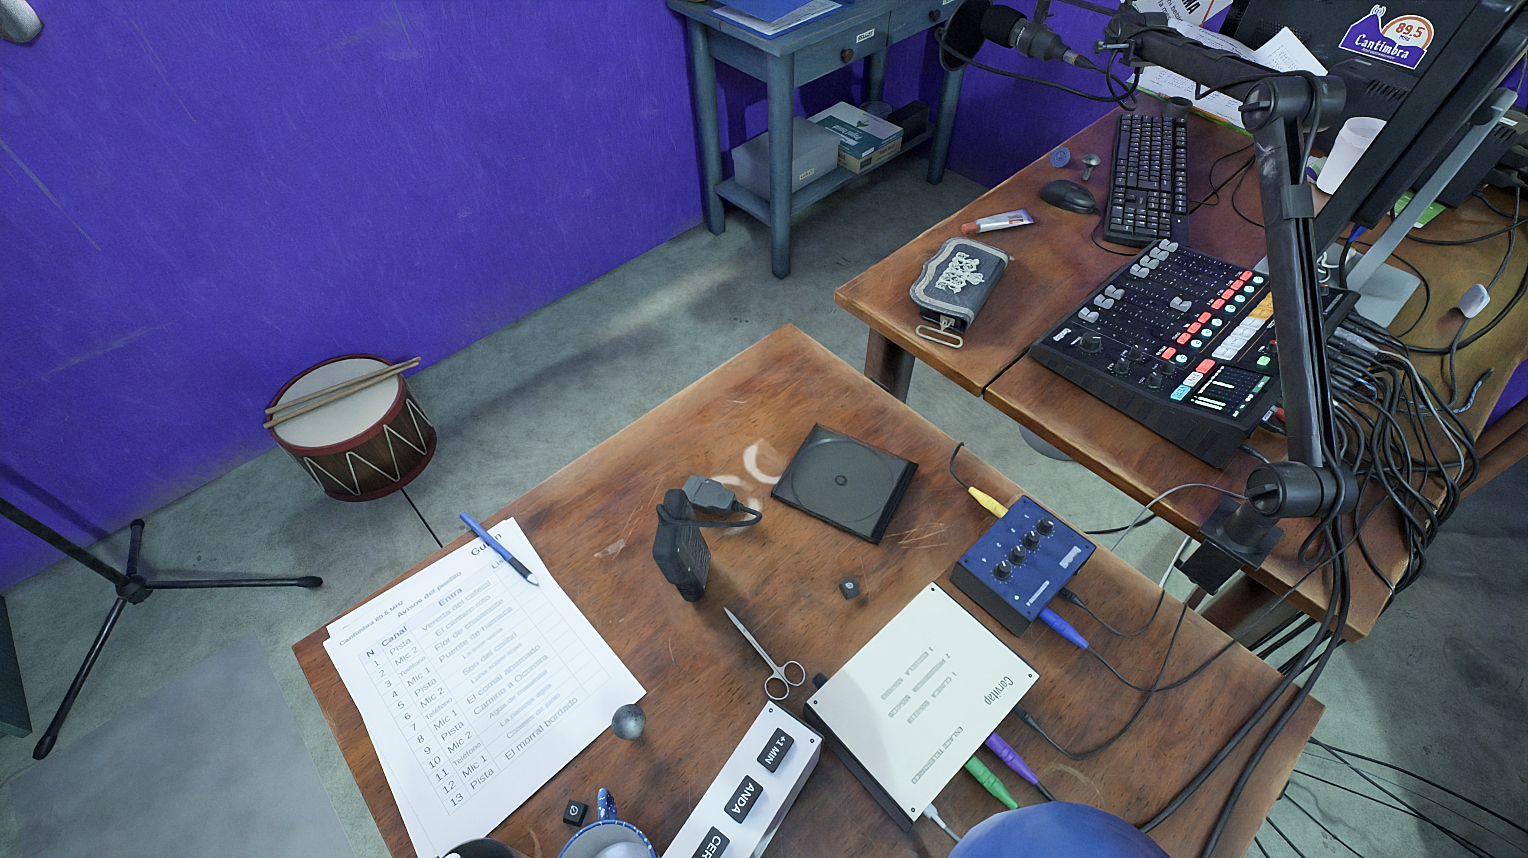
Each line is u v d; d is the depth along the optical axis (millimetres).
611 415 1905
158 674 1464
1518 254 1110
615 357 2049
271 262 1591
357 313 1798
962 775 638
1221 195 1229
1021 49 1336
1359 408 911
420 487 1761
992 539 744
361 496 1719
